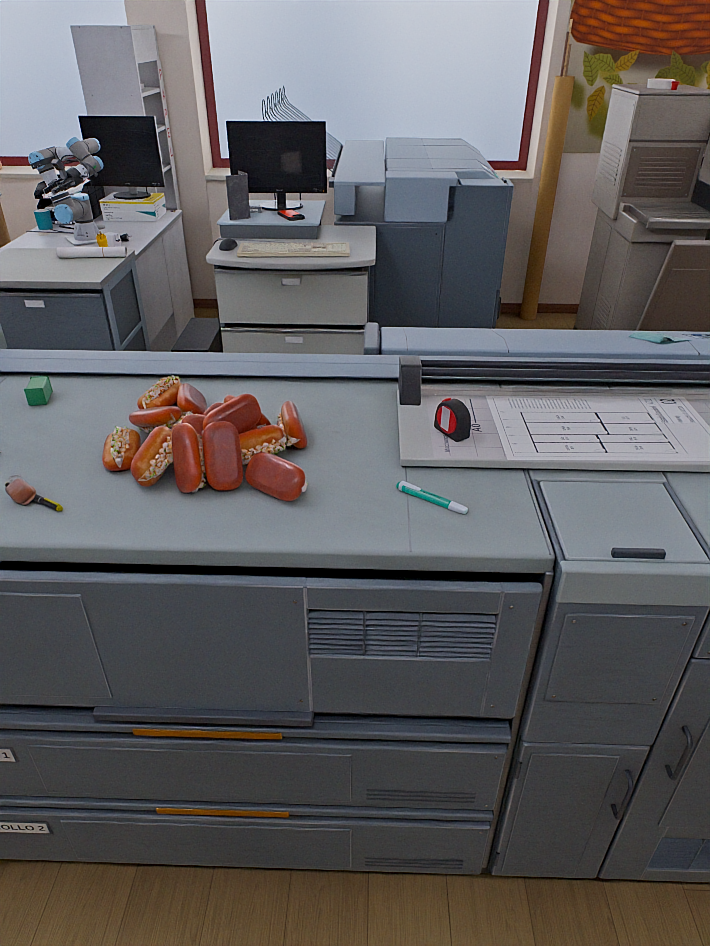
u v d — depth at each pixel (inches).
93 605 42.26
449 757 50.18
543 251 174.26
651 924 60.91
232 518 43.37
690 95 121.35
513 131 173.37
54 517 43.39
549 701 46.18
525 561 40.68
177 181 172.85
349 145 156.67
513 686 45.41
